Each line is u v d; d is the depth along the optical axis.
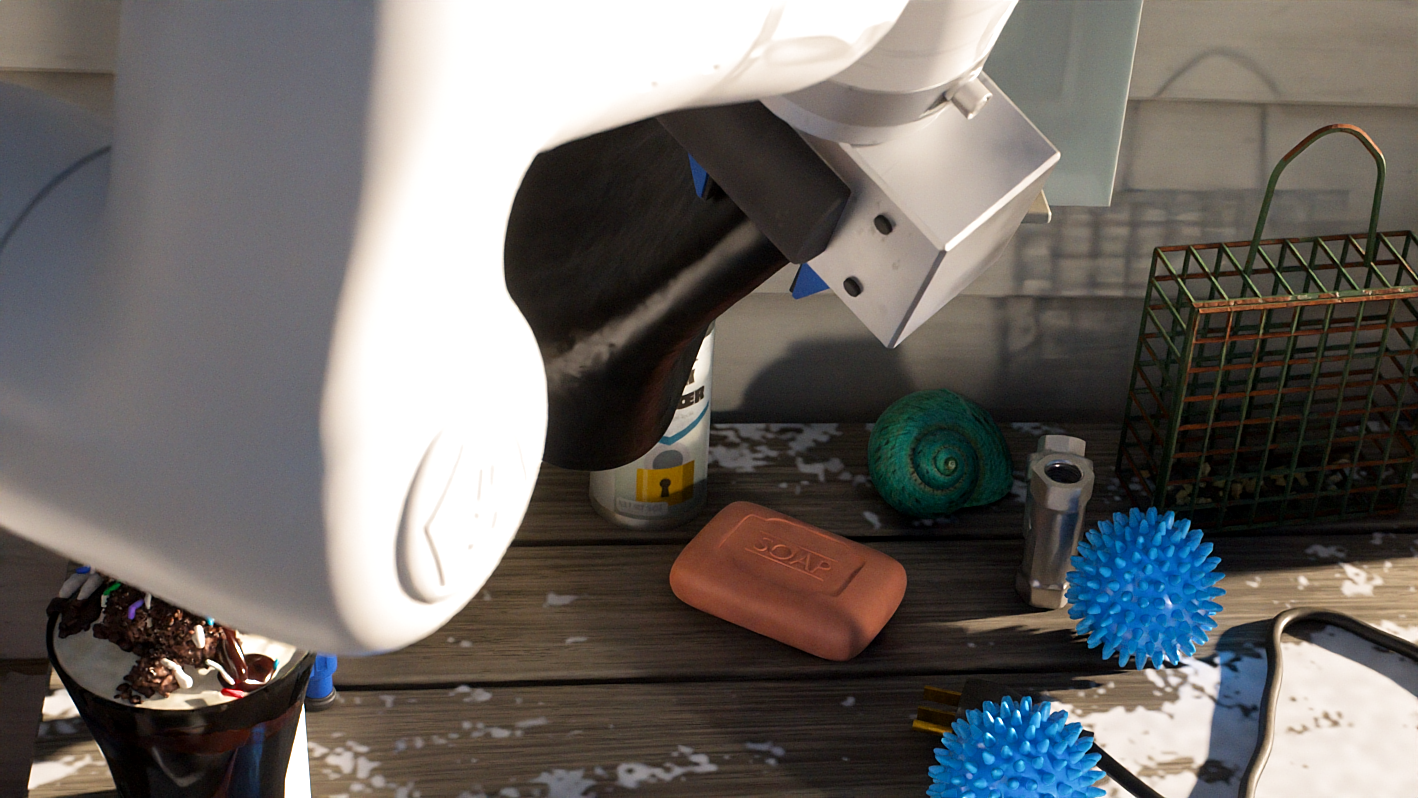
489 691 0.994
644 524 1.087
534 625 1.030
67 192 0.438
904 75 0.640
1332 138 1.156
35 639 1.184
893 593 1.044
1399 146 1.165
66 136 0.451
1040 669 1.056
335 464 0.417
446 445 0.430
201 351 0.411
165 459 0.421
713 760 0.979
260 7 0.391
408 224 0.407
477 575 0.455
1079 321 1.194
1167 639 1.027
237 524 0.420
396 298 0.413
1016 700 0.993
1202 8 1.096
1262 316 1.068
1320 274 1.193
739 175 0.699
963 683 1.036
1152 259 1.095
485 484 0.442
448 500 0.434
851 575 1.040
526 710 0.988
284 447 0.415
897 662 1.041
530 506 1.093
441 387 0.429
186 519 0.423
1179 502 1.148
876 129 0.674
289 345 0.409
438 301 0.422
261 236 0.401
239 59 0.393
